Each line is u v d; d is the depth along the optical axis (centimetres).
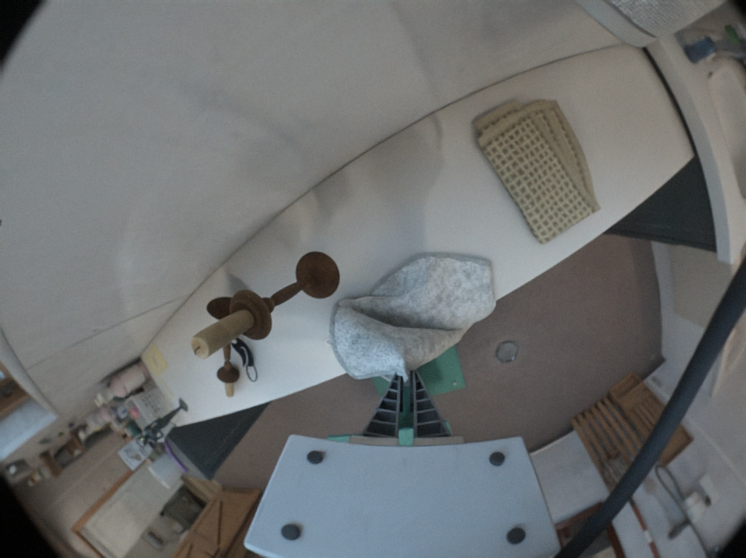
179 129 7.7
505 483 6.0
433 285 25.8
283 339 32.4
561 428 114.7
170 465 47.1
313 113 13.9
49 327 6.6
